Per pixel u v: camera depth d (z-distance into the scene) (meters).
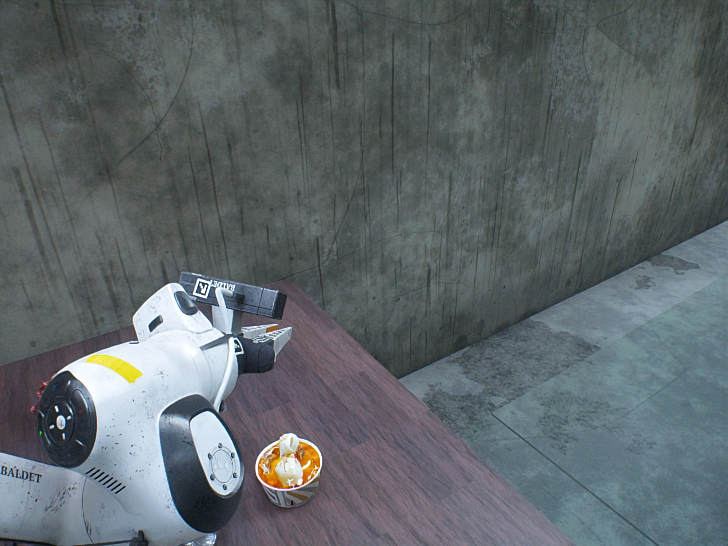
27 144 1.198
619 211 2.831
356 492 0.900
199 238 1.538
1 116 1.147
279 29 1.424
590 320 2.680
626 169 2.704
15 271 1.291
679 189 3.144
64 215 1.306
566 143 2.331
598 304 2.816
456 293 2.311
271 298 0.532
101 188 1.331
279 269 1.740
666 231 3.266
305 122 1.581
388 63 1.659
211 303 0.551
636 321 2.654
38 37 1.127
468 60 1.834
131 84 1.274
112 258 1.417
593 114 2.361
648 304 2.795
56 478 0.418
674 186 3.091
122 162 1.335
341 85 1.598
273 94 1.489
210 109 1.407
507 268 2.451
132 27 1.225
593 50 2.188
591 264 2.882
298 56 1.485
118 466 0.370
